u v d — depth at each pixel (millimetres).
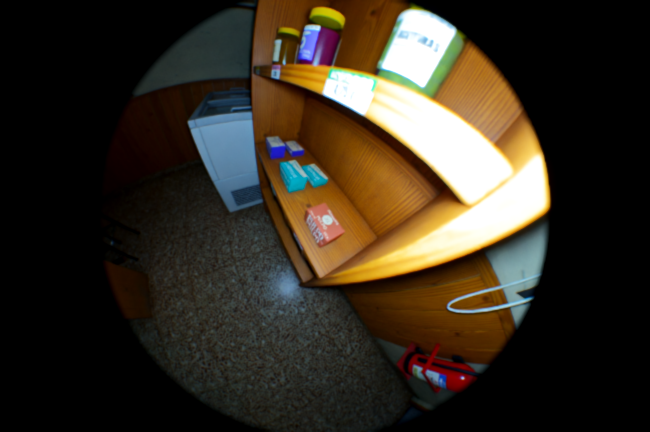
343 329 741
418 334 352
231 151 597
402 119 60
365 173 396
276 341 595
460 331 202
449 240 55
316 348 625
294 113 545
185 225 799
